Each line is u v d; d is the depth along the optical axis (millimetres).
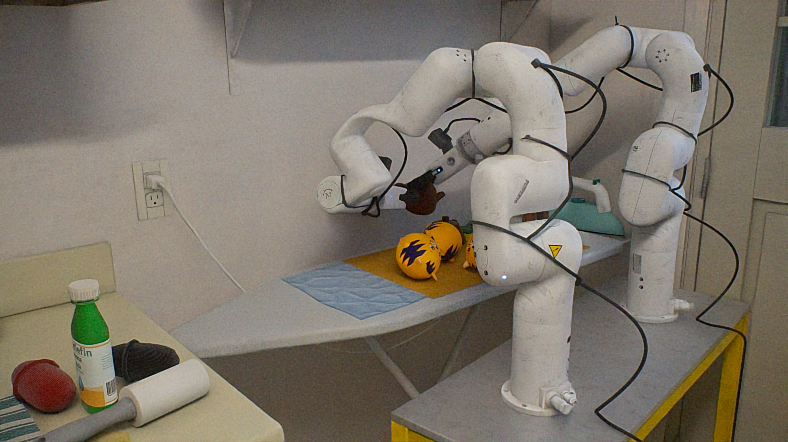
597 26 1875
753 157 1617
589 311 1527
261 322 1240
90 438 807
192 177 1375
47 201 1210
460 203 1894
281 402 1630
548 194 1037
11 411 859
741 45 1593
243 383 1550
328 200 1306
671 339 1380
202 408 882
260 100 1439
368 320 1243
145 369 927
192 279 1419
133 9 1240
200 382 885
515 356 1126
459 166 1532
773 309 1648
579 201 1872
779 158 1572
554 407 1090
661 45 1306
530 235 1020
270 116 1462
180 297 1410
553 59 2007
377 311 1282
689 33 1665
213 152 1394
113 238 1298
